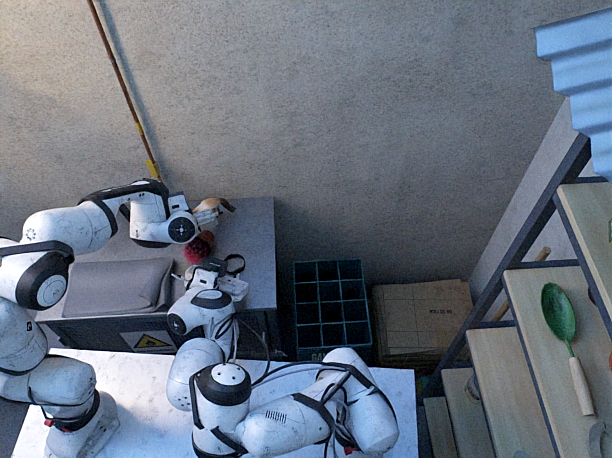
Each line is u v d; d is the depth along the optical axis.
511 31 1.349
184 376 1.071
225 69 1.393
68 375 1.170
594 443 1.036
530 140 1.708
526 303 1.226
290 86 1.456
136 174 1.728
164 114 1.514
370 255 2.275
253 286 1.660
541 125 1.652
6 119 1.492
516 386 1.493
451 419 1.818
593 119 0.683
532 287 1.250
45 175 1.704
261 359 2.046
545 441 1.408
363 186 1.859
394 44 1.360
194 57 1.355
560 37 0.766
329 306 2.128
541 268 1.279
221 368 1.018
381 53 1.381
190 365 1.097
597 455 1.023
